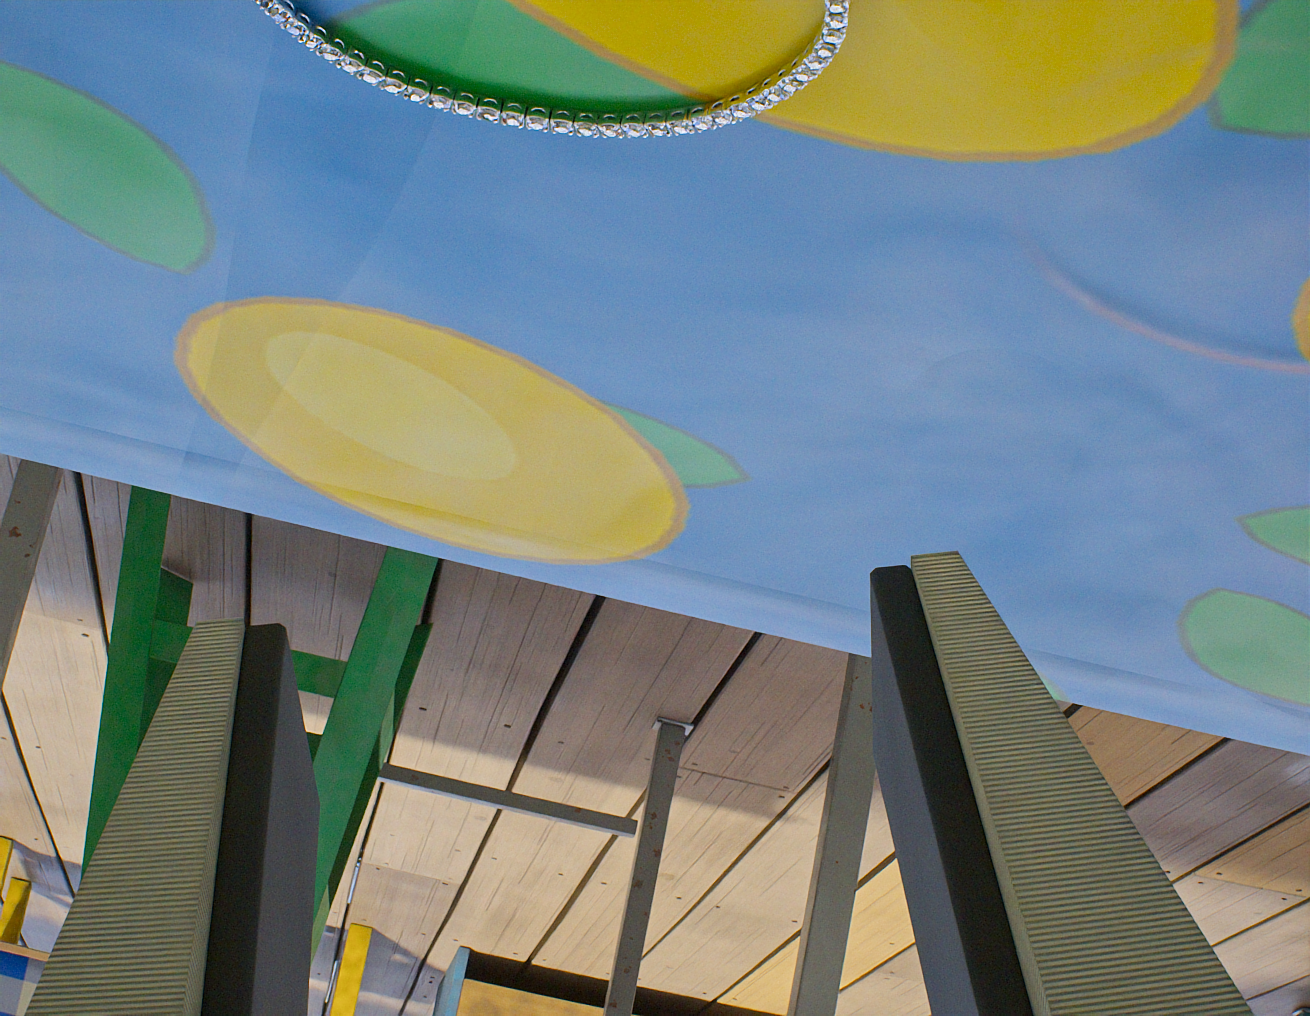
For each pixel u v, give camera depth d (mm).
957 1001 93
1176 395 265
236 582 2750
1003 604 335
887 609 109
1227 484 284
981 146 226
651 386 290
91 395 326
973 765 98
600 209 251
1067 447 283
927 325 262
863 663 1784
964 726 99
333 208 262
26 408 335
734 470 309
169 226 273
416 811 3591
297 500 348
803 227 247
